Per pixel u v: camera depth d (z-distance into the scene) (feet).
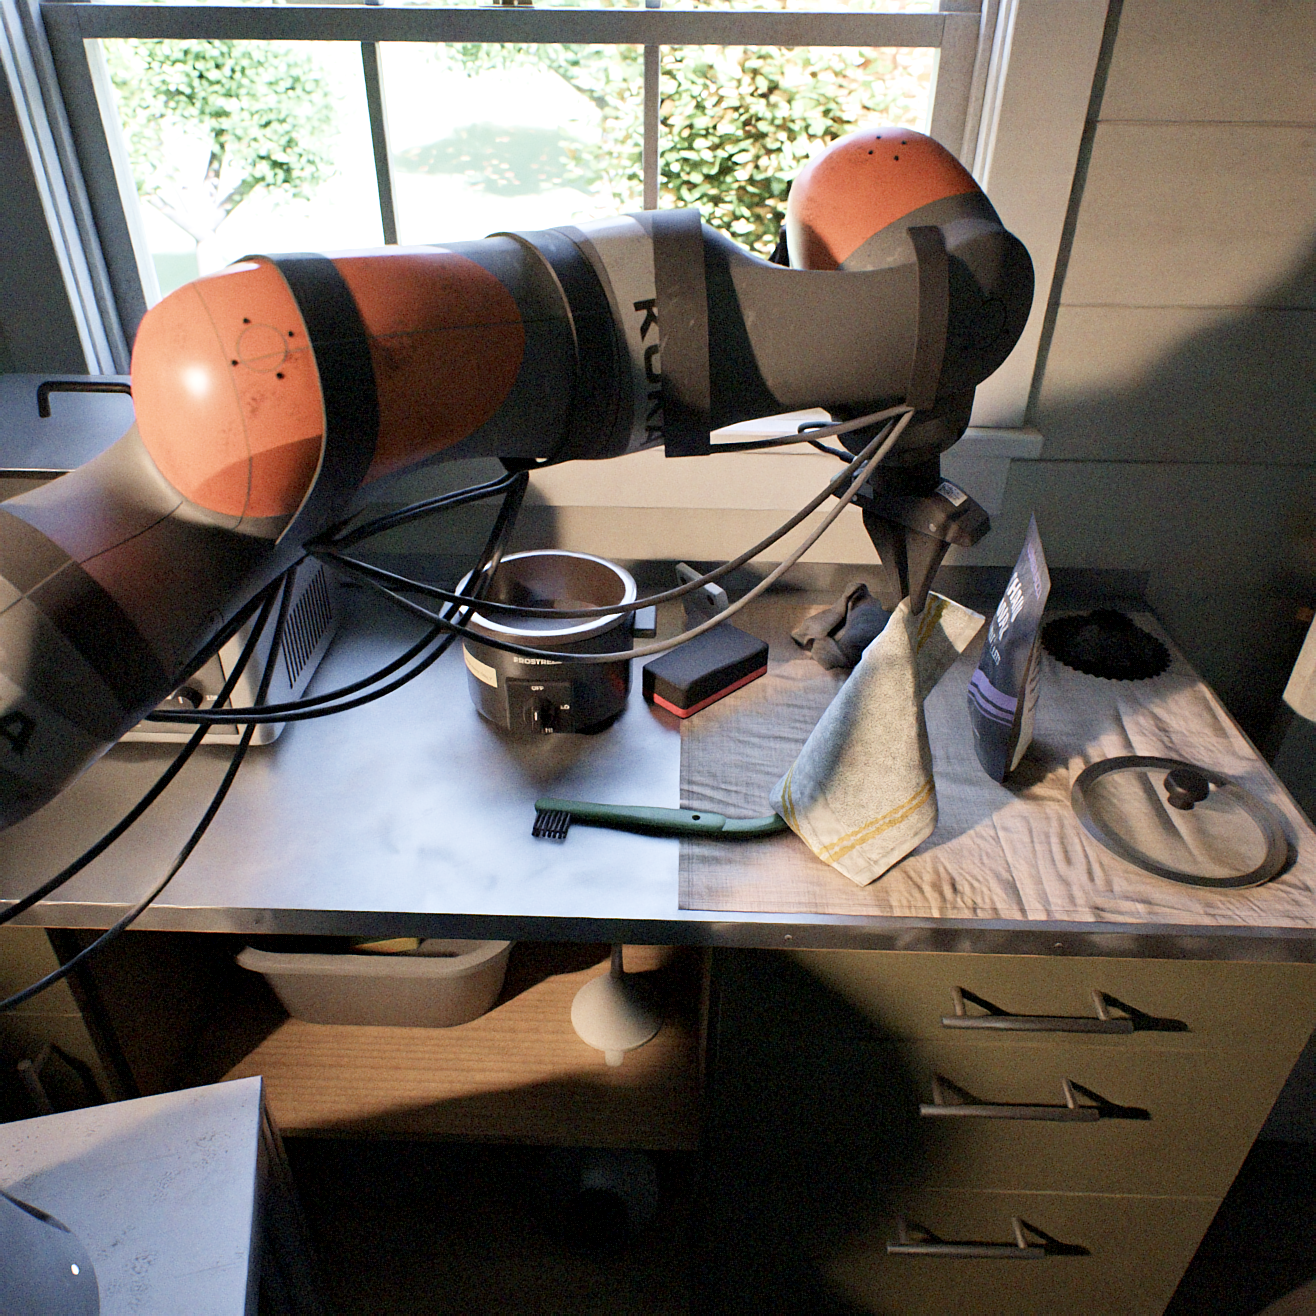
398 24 3.606
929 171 2.067
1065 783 3.436
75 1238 2.456
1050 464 4.216
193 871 3.065
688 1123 3.877
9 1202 2.278
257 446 1.581
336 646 4.117
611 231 1.916
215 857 3.115
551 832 3.207
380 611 4.351
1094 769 3.441
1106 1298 4.112
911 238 1.982
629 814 3.232
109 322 4.112
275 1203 2.973
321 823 3.245
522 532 4.450
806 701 3.820
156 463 1.736
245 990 4.373
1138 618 4.350
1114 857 3.112
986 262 1.982
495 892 3.004
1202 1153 3.592
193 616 1.852
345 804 3.322
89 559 1.693
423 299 1.657
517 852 3.144
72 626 1.623
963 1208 3.812
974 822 3.271
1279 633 4.599
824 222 2.105
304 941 4.583
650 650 2.308
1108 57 3.457
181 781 3.411
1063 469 4.225
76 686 1.642
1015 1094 3.452
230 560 1.905
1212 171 3.629
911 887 3.031
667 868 3.092
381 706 3.776
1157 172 3.636
